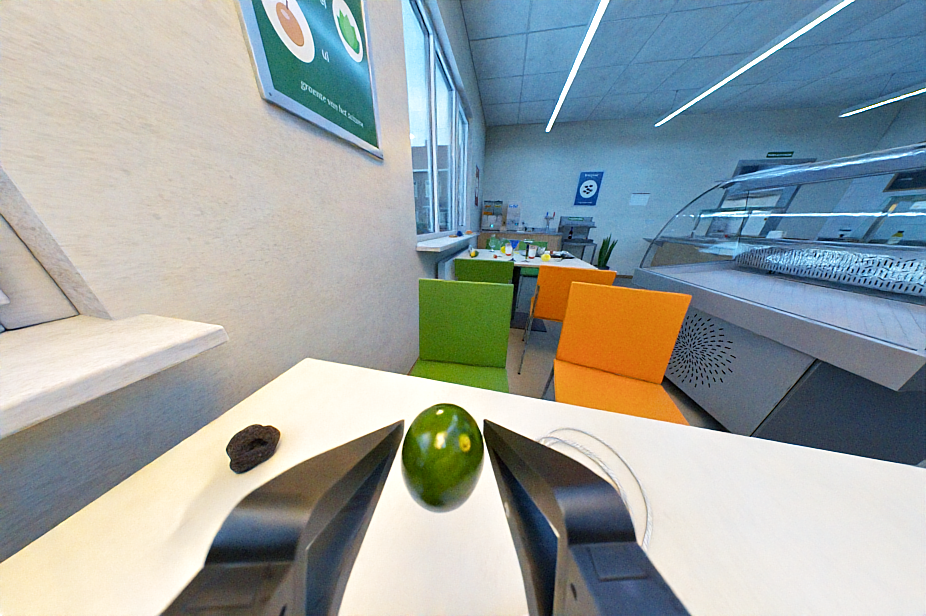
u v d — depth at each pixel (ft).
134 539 0.657
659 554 0.657
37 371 0.651
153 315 1.032
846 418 2.661
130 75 0.952
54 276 0.931
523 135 12.215
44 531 0.861
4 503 0.784
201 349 0.895
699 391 3.688
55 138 0.809
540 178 12.844
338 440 0.967
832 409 2.633
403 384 1.308
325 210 2.039
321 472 0.200
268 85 1.438
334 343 2.319
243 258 1.432
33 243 0.866
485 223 13.414
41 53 0.772
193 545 0.649
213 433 0.983
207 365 1.304
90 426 0.939
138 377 0.743
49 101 0.793
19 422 0.560
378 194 2.839
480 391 1.271
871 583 0.614
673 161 11.285
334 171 2.098
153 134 1.028
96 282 0.920
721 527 0.721
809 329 2.396
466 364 2.850
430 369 2.730
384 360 3.422
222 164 1.283
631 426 1.076
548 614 0.196
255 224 1.481
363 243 2.634
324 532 0.231
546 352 5.632
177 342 0.828
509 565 0.628
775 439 2.912
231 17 1.259
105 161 0.913
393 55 2.868
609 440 1.002
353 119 2.239
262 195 1.506
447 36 4.794
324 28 1.817
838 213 10.540
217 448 0.920
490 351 2.734
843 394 2.537
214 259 1.289
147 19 0.981
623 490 0.791
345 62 2.067
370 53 2.368
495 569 0.620
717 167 11.015
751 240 4.567
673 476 0.864
